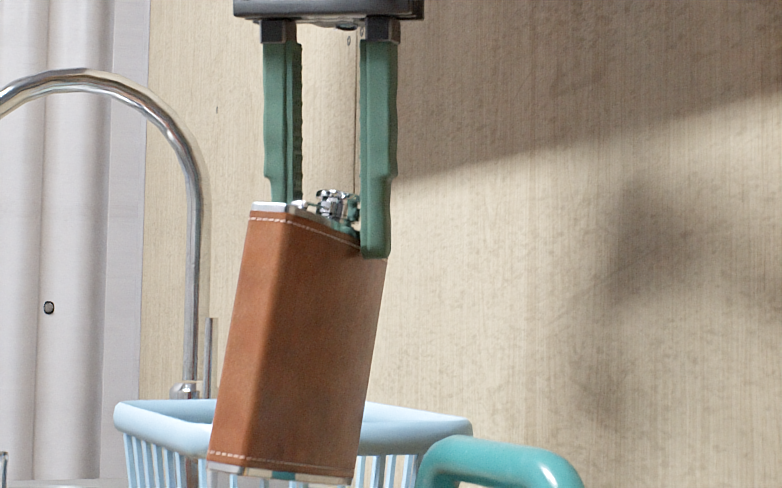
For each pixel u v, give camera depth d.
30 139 1.882
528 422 0.764
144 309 1.858
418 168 0.936
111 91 1.178
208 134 1.540
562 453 0.725
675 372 0.627
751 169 0.579
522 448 0.568
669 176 0.639
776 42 0.566
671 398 0.629
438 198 0.900
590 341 0.702
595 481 0.691
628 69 0.678
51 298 1.894
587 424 0.701
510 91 0.804
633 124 0.671
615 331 0.679
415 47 0.951
